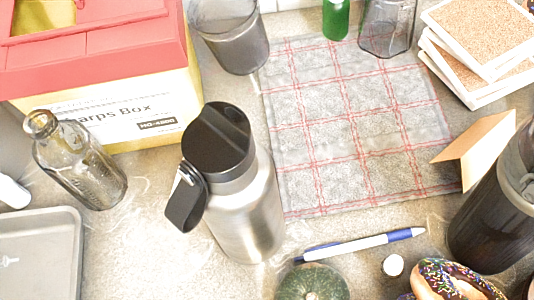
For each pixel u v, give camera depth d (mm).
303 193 555
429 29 584
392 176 555
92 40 429
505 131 535
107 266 540
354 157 569
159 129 561
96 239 556
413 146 569
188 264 534
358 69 625
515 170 334
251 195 384
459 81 558
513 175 338
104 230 560
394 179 553
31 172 604
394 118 588
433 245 520
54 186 592
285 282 474
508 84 559
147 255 542
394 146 572
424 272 437
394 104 597
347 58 634
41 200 585
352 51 639
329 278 466
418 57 626
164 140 588
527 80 579
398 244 523
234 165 344
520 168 329
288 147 583
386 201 542
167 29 427
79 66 433
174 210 374
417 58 625
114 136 559
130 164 596
